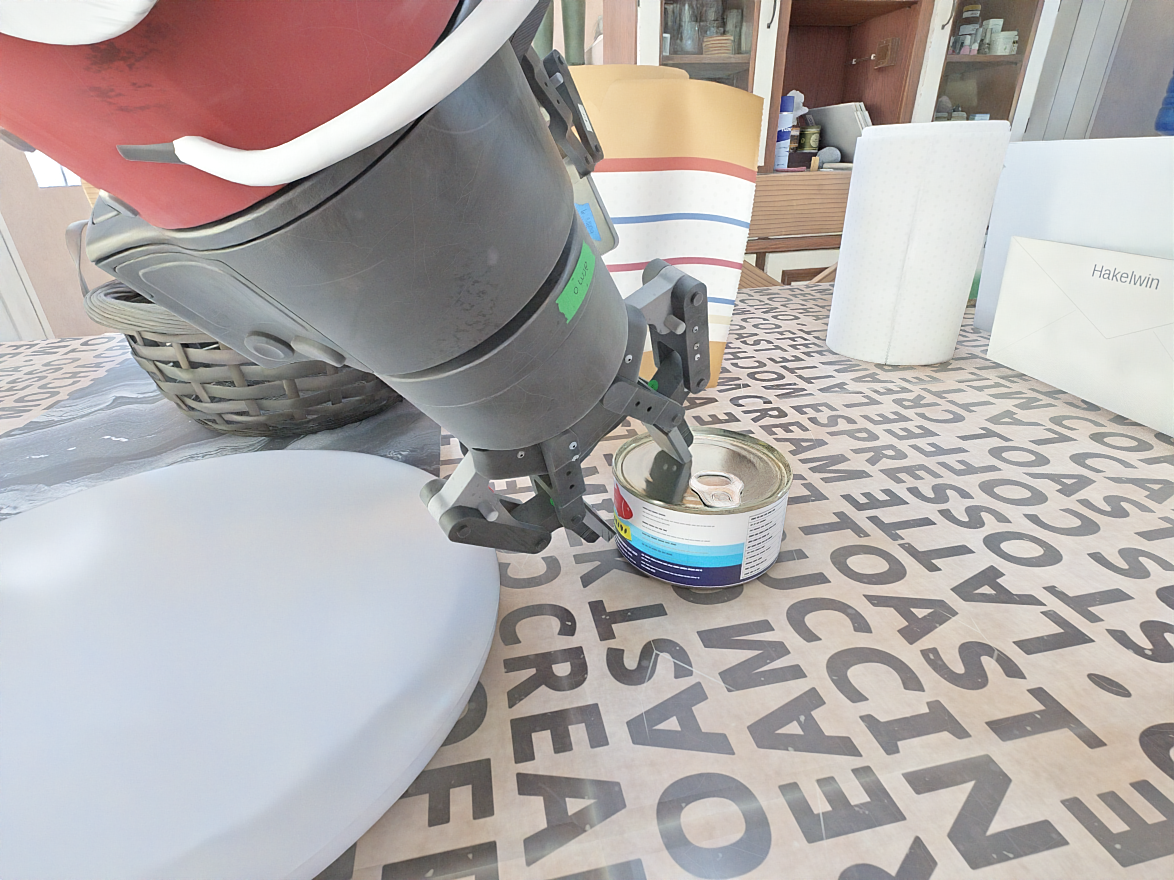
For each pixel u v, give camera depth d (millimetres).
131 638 209
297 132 89
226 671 196
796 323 689
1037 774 189
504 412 163
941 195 482
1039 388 485
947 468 369
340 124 73
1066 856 167
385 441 426
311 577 238
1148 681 220
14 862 145
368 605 224
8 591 234
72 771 166
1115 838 171
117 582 236
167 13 72
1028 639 240
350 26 84
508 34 68
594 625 254
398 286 117
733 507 250
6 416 494
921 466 372
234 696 187
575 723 210
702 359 247
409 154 100
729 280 444
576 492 238
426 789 190
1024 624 248
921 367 540
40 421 479
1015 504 330
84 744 173
